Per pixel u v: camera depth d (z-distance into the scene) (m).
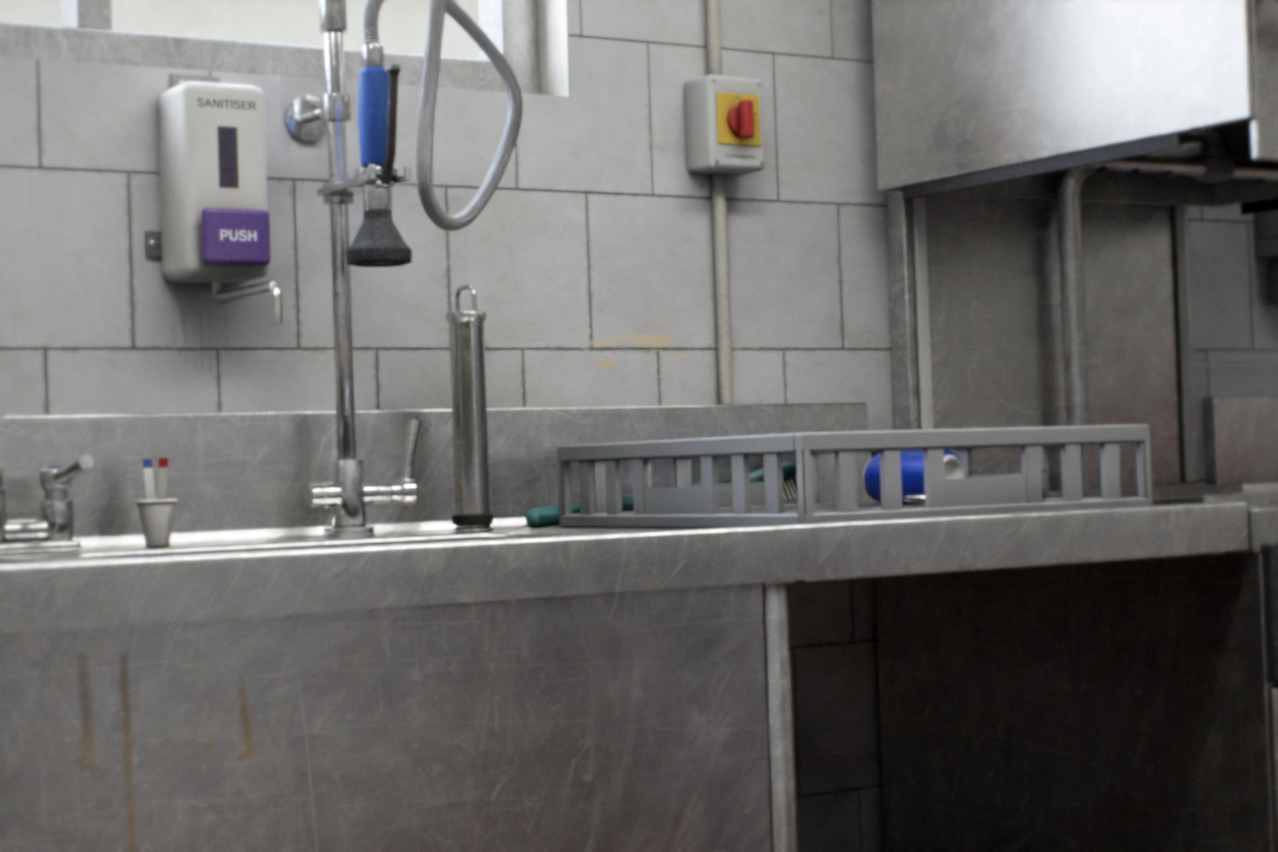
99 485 2.511
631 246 2.929
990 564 2.319
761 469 2.970
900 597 3.053
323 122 2.689
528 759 2.056
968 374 3.174
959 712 2.954
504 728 2.044
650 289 2.942
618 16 2.931
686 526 2.496
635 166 2.936
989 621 2.901
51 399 2.507
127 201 2.563
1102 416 3.311
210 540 2.572
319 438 2.657
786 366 3.057
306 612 1.906
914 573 2.305
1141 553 2.435
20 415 2.467
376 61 2.493
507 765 2.044
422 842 1.995
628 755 2.114
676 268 2.966
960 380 3.166
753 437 2.385
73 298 2.525
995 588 2.890
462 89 2.802
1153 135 2.647
